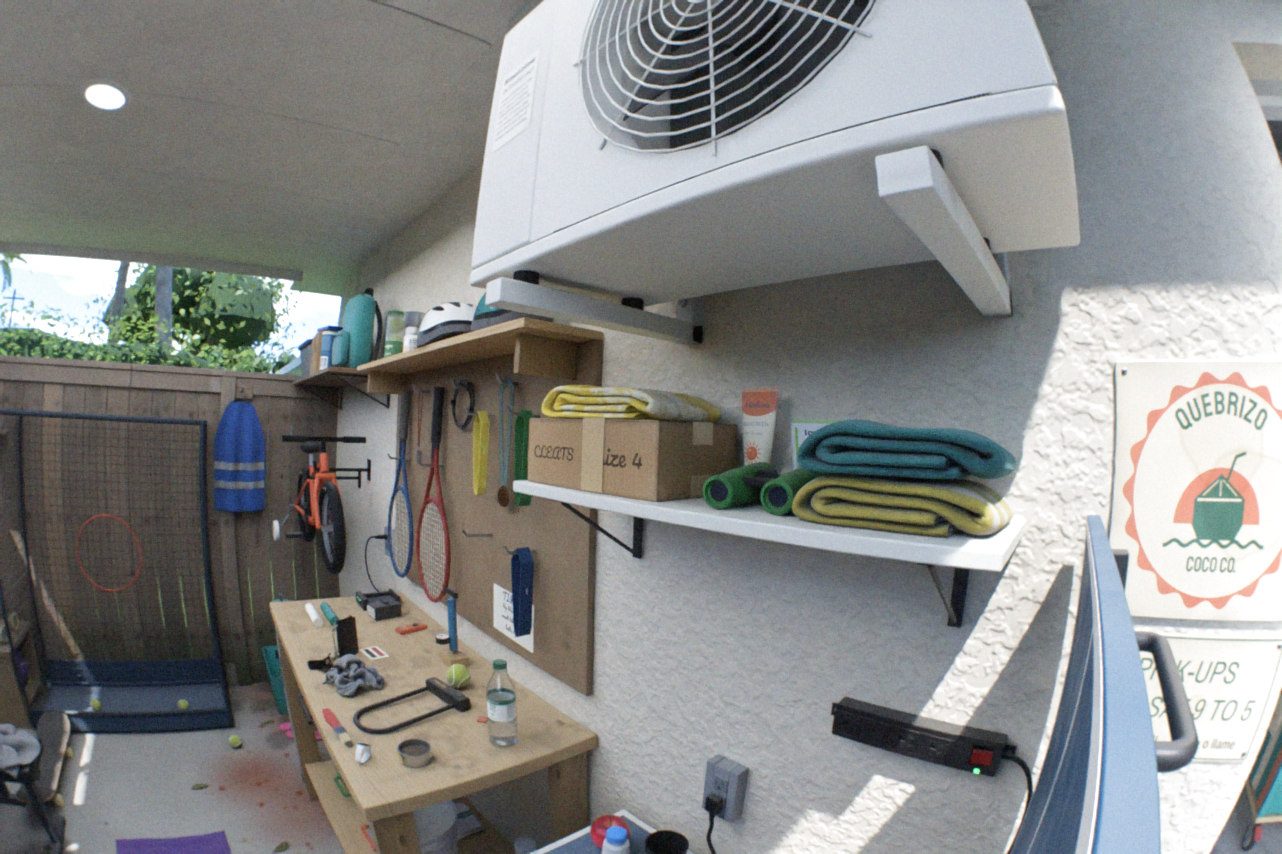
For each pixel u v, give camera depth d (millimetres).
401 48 979
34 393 1567
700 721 895
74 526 1733
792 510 576
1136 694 103
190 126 1083
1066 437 511
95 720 1352
